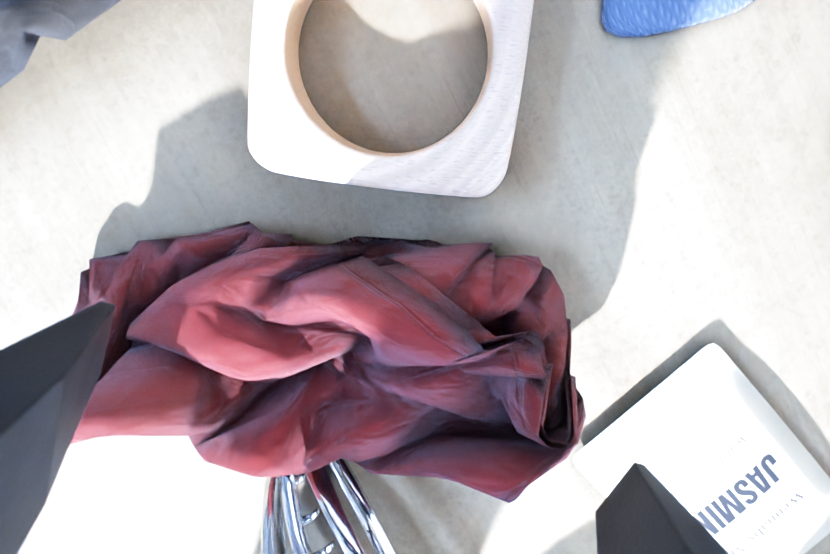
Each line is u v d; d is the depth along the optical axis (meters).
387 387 0.227
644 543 0.083
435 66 0.246
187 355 0.219
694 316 0.266
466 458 0.222
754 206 0.257
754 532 0.266
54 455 0.067
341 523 0.235
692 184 0.255
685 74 0.247
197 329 0.217
